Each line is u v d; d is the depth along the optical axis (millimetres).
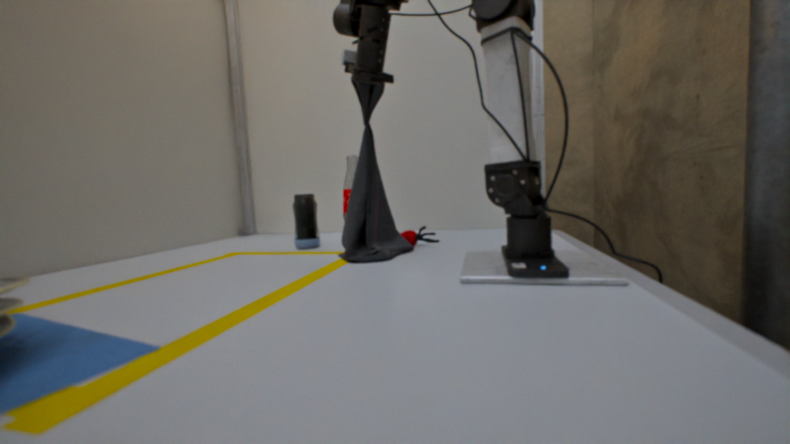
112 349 293
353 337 293
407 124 1075
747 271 667
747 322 672
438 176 1065
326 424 183
